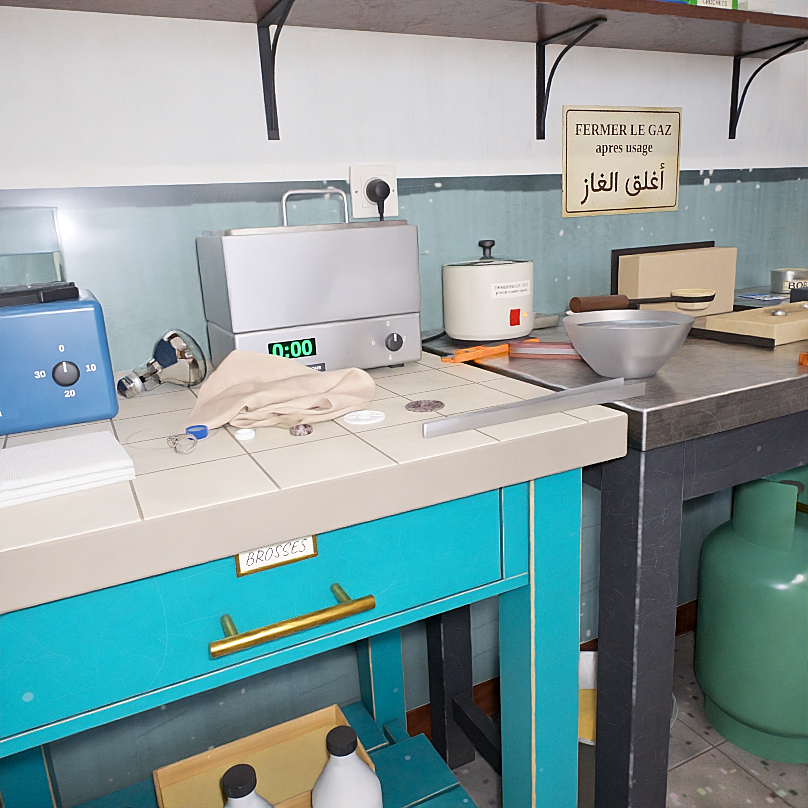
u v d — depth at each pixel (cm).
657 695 83.0
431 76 114.2
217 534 51.0
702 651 140.6
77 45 91.5
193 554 50.5
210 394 79.0
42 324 69.9
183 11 93.1
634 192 137.7
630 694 81.6
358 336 87.7
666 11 108.1
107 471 55.4
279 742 112.9
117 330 100.9
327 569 59.9
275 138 104.8
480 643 144.9
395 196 114.8
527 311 104.1
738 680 132.0
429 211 119.1
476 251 124.9
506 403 72.8
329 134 108.7
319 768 107.0
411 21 103.8
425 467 57.9
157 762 118.0
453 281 103.2
